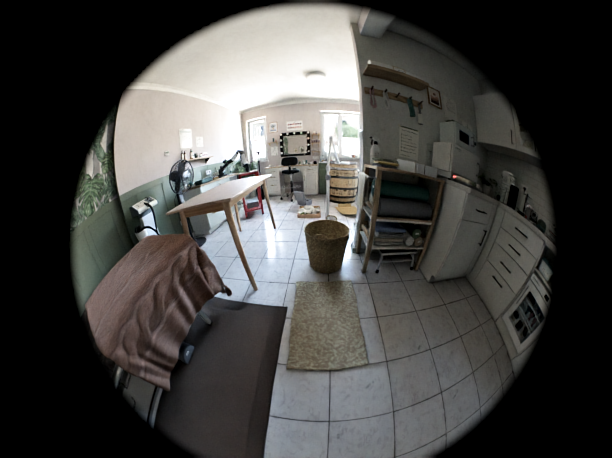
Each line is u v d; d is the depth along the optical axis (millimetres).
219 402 377
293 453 186
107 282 233
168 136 1058
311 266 1366
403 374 528
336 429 320
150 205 895
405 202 966
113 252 577
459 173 740
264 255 1560
